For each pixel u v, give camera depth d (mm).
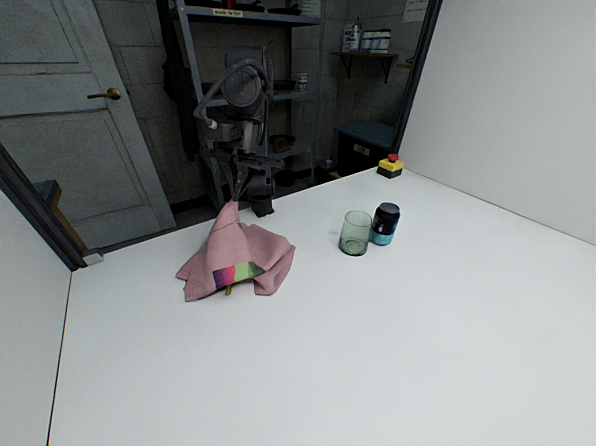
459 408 325
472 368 366
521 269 534
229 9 1208
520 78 618
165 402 326
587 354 385
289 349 385
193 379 349
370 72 1965
